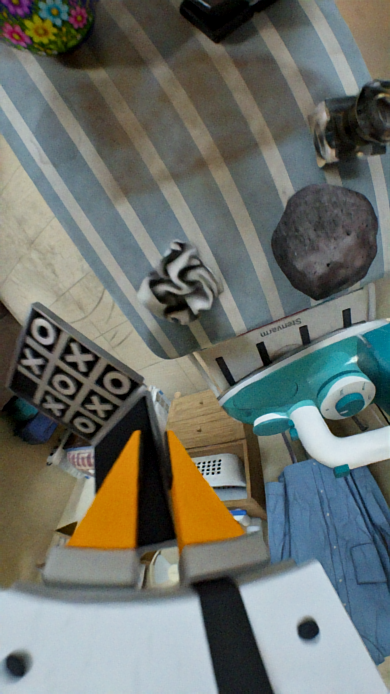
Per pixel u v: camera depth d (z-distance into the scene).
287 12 0.057
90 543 0.050
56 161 0.159
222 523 0.063
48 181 0.171
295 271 0.147
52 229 1.012
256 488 0.885
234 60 0.094
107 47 0.091
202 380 1.550
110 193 0.178
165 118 0.132
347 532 0.479
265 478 1.111
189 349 0.281
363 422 0.654
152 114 0.131
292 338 0.261
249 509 0.762
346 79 0.083
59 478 1.754
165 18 0.074
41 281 1.224
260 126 0.127
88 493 1.693
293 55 0.082
